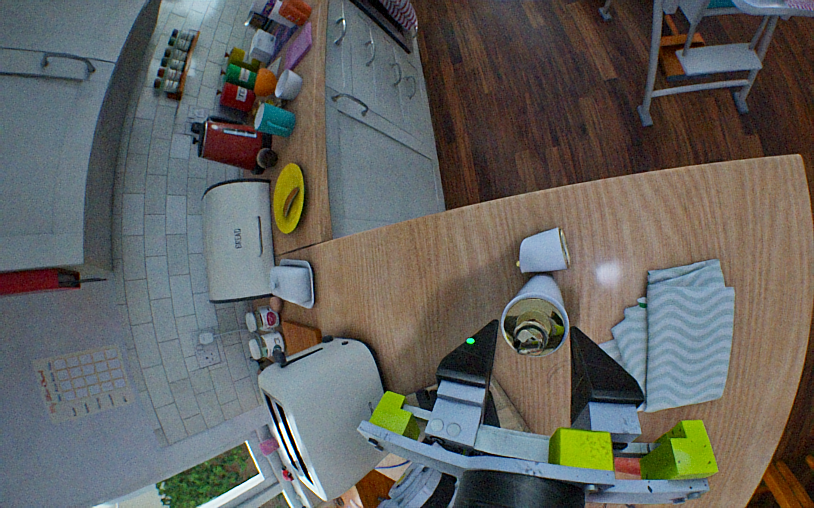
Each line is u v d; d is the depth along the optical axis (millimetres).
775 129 311
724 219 130
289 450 326
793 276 80
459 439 82
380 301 400
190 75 587
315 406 286
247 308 812
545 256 210
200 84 632
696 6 203
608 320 210
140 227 498
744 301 119
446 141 1249
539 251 213
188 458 487
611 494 50
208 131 483
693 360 143
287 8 459
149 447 393
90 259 265
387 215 777
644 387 172
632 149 739
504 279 278
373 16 767
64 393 222
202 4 537
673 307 160
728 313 123
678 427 54
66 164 188
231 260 567
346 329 465
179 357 563
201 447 539
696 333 143
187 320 611
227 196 565
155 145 523
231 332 742
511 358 278
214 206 563
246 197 589
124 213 451
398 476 429
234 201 572
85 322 326
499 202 273
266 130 504
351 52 662
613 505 185
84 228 239
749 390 105
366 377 373
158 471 384
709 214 140
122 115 386
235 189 573
